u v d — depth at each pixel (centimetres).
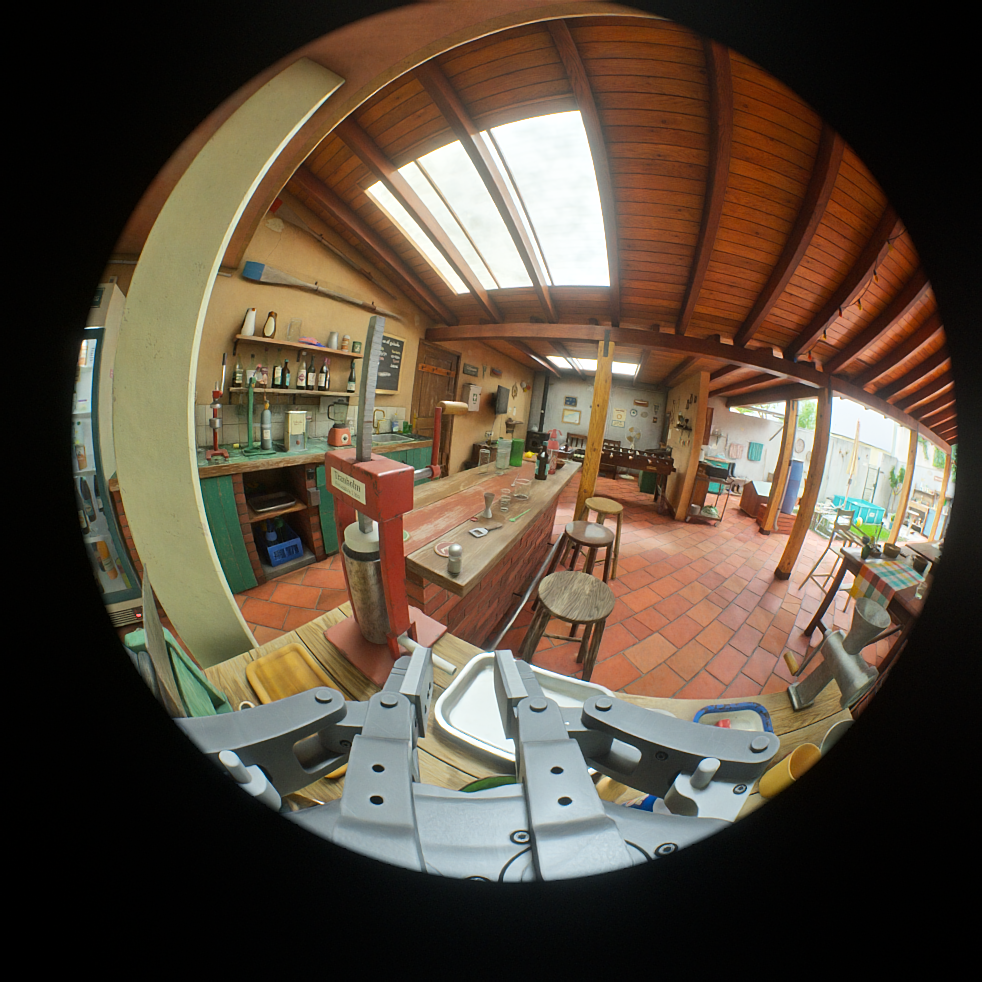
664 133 52.3
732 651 92.4
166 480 15.3
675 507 352.4
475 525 90.4
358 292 204.2
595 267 177.8
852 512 94.8
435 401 359.4
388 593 33.0
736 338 178.0
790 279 91.5
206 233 11.8
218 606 21.0
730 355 177.6
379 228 157.6
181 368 16.9
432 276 223.7
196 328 18.0
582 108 48.7
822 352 124.0
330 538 162.3
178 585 13.2
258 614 79.9
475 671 35.9
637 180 88.8
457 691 30.1
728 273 123.2
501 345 444.5
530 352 444.6
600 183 91.2
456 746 19.7
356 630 38.1
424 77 31.7
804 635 71.2
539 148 86.5
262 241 97.8
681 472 360.3
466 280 205.7
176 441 17.6
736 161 45.4
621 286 185.0
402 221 155.1
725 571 191.8
